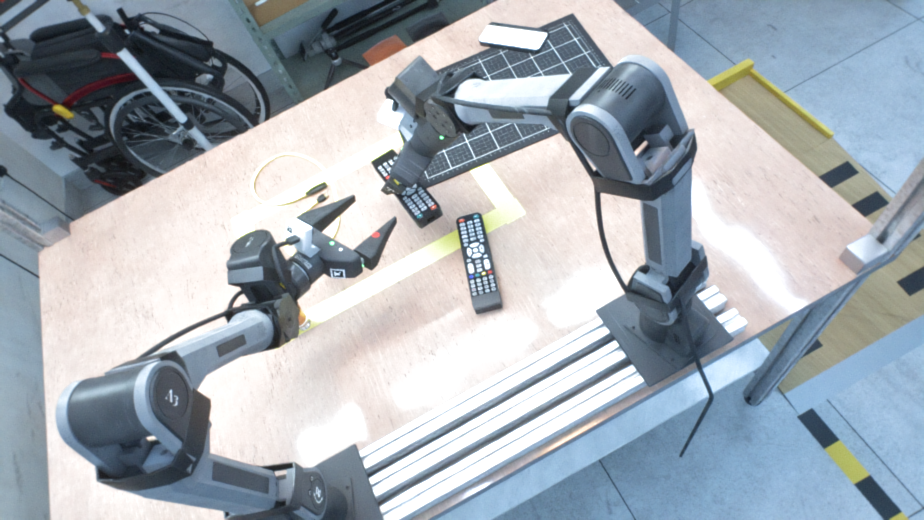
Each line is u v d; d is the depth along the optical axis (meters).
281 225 1.139
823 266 0.859
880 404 1.471
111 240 1.226
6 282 1.868
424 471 0.817
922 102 1.869
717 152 0.997
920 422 1.432
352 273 0.851
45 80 1.963
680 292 0.685
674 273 0.661
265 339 0.700
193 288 1.110
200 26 2.299
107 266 1.191
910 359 1.507
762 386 1.398
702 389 1.362
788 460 1.455
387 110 0.853
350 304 1.012
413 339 0.951
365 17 2.580
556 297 0.931
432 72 0.781
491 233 1.019
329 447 0.892
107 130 2.077
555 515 1.512
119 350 1.076
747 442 1.496
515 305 0.940
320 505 0.698
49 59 1.828
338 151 1.205
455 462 0.838
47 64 1.829
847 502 1.384
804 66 2.044
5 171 2.060
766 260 0.883
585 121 0.511
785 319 0.845
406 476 0.813
